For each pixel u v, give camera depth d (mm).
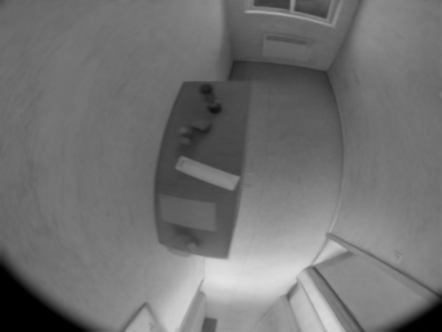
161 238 352
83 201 106
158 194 463
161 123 553
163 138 564
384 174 605
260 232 1043
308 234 963
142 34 279
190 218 420
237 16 1122
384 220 304
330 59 1579
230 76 1824
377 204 508
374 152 826
